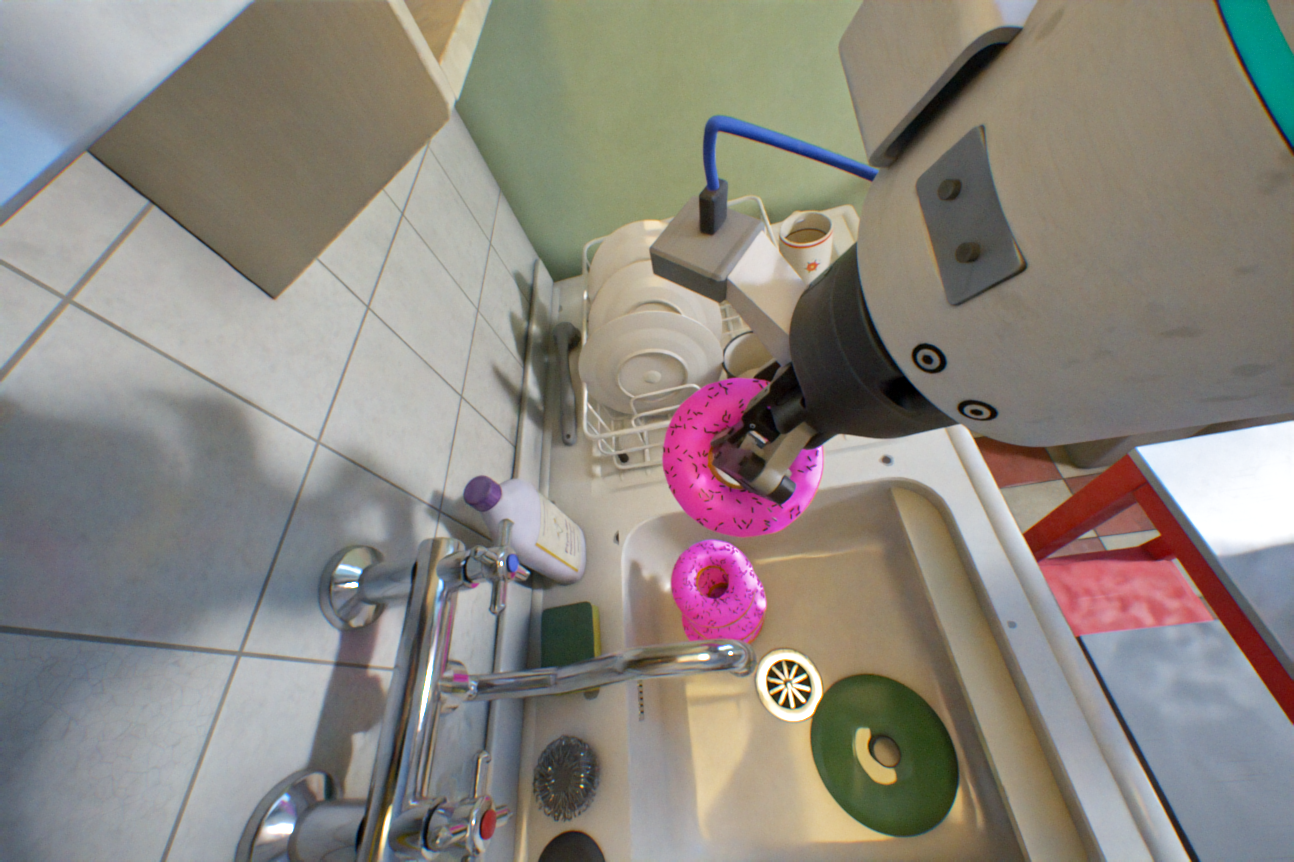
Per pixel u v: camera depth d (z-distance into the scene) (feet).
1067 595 3.241
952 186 0.303
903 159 0.371
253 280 1.080
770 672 2.169
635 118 2.371
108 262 0.832
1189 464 1.830
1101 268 0.246
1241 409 0.271
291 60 0.741
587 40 2.089
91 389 0.777
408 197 1.754
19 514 0.675
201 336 0.958
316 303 1.253
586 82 2.224
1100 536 3.979
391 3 0.693
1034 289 0.278
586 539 2.096
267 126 0.816
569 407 2.438
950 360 0.351
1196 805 2.392
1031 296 0.281
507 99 2.262
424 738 0.950
